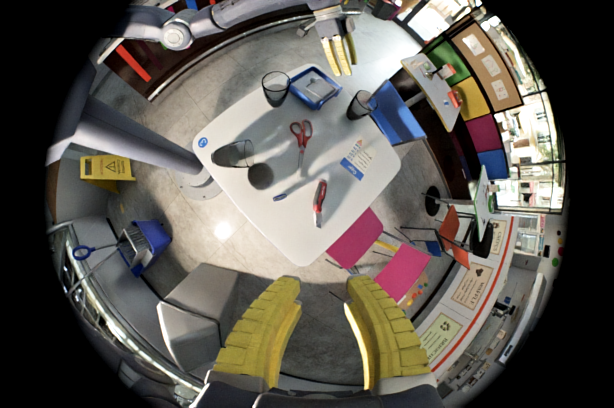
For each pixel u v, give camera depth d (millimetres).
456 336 792
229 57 1046
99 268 382
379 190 535
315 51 1233
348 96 506
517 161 1138
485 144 955
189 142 983
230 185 430
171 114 958
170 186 993
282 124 459
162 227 911
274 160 457
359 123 515
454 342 744
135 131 289
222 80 1053
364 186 520
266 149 451
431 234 1593
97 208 603
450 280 1548
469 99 826
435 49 726
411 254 662
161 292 937
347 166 503
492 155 925
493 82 440
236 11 135
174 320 397
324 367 1332
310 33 1215
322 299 1286
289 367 1227
